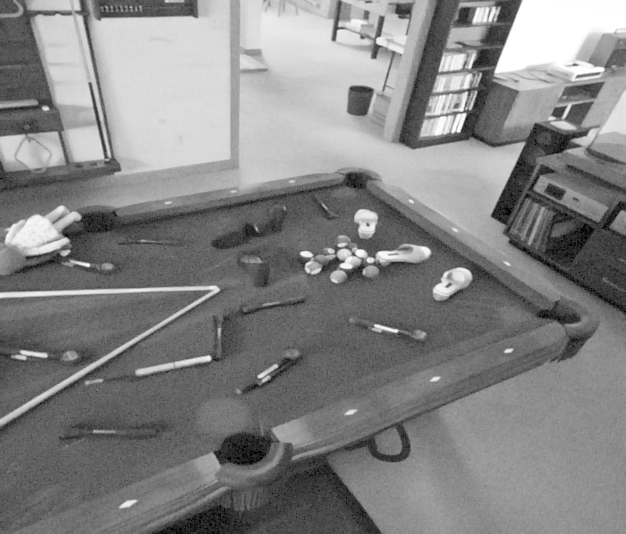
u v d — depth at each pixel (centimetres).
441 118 467.8
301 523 196.8
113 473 129.1
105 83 332.5
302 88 579.2
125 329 172.0
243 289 192.3
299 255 204.8
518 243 348.2
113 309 179.0
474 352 170.3
